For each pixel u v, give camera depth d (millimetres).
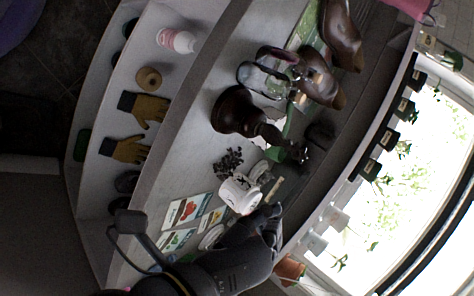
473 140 411
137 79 525
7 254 335
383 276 566
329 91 398
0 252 318
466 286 323
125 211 137
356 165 512
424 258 351
